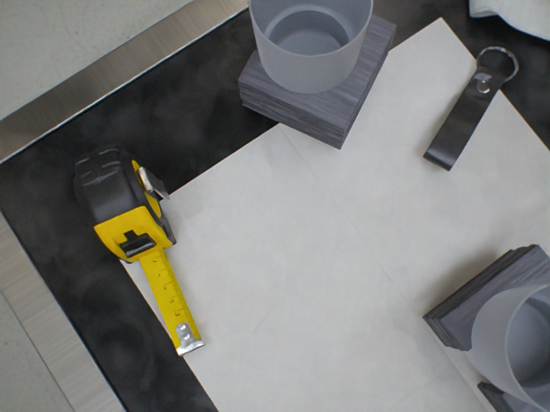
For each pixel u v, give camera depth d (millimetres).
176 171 421
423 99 428
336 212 414
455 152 399
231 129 426
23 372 1193
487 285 350
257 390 394
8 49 1314
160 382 396
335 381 394
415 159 420
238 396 393
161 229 377
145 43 438
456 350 397
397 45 436
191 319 392
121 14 1326
